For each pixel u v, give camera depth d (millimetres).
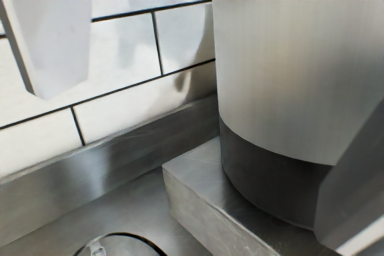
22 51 77
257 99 217
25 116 351
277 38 184
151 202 416
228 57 232
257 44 197
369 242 60
